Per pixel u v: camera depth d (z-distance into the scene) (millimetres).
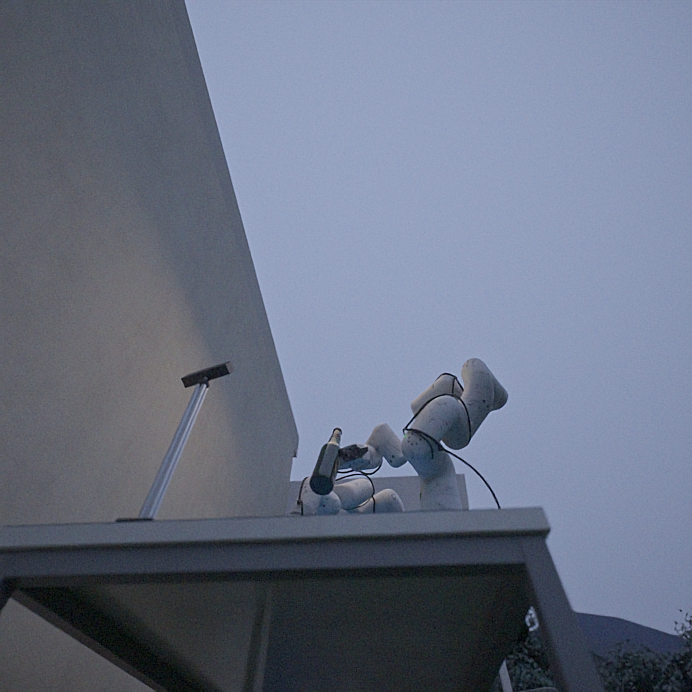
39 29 940
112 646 758
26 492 818
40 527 595
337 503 1281
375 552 529
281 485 2893
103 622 739
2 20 841
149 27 1459
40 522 846
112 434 1096
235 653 872
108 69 1195
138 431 1215
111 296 1134
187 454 1515
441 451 957
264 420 2579
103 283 1103
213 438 1763
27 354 844
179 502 1429
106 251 1126
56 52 989
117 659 785
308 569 522
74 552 569
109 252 1139
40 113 925
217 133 2092
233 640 818
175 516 1395
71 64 1039
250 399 2323
